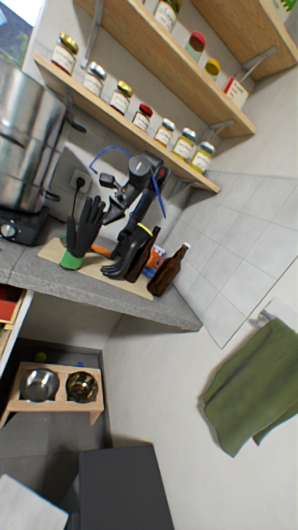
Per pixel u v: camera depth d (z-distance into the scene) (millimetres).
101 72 724
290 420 474
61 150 670
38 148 588
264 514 459
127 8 625
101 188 1031
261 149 839
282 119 797
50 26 740
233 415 505
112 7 653
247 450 528
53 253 669
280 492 448
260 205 741
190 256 995
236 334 661
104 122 863
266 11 702
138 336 1172
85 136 913
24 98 516
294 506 423
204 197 1060
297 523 412
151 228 1209
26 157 581
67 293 558
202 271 887
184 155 908
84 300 584
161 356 942
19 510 448
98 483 596
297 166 675
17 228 594
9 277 495
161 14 675
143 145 871
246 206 796
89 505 549
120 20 687
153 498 630
